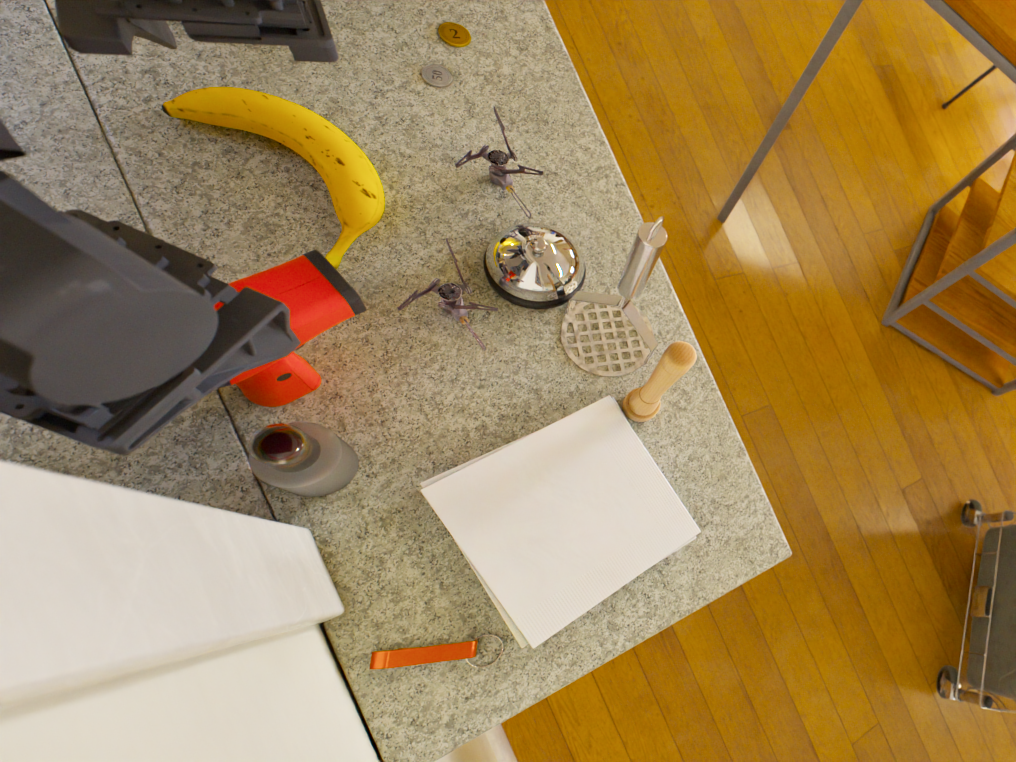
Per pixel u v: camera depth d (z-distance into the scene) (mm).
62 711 204
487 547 532
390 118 596
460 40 645
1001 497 2022
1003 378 2071
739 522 679
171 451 466
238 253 514
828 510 1686
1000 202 1673
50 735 195
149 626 230
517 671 544
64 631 187
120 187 486
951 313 1782
